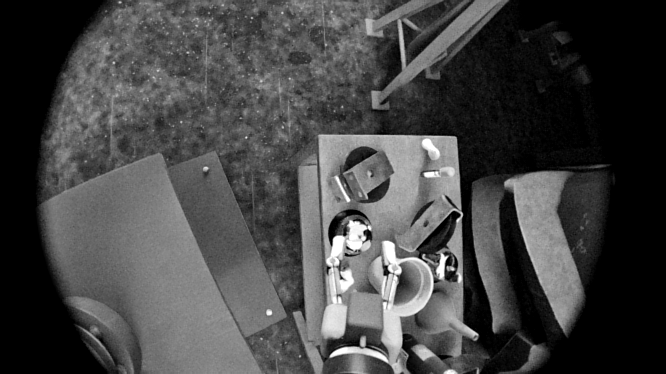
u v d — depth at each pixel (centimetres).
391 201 47.7
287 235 91.6
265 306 87.3
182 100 83.1
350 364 13.5
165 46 81.7
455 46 87.6
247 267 86.1
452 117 114.6
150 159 40.1
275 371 88.4
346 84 100.1
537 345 39.1
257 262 87.1
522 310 50.3
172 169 80.5
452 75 115.8
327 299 43.7
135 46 78.7
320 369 58.4
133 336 37.3
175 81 82.5
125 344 34.2
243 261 85.8
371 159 43.0
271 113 91.5
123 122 77.5
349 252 41.8
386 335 15.7
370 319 14.5
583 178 44.4
